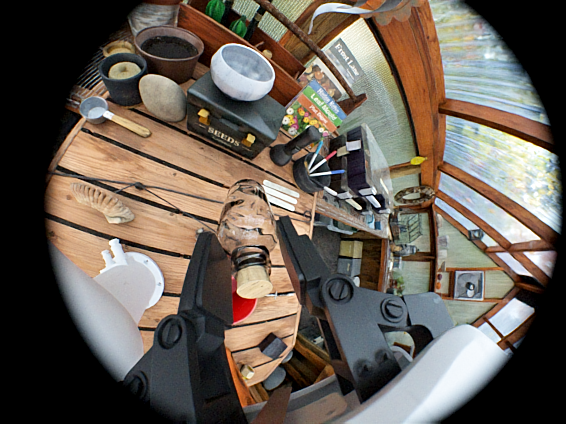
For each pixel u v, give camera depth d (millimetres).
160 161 201
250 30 230
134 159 159
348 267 1815
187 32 140
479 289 681
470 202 756
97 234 97
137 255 145
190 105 176
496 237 559
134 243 150
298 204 476
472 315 670
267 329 312
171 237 207
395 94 469
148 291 123
